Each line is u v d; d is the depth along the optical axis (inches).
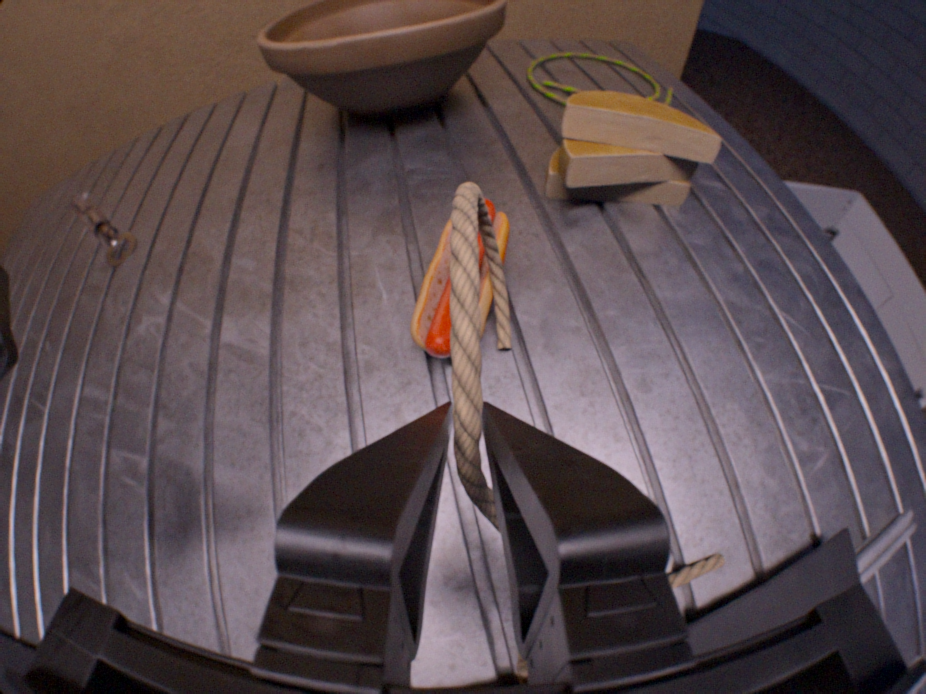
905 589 5.78
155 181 15.38
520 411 9.46
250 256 12.20
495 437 4.07
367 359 10.23
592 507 2.32
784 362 9.78
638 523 2.14
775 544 7.41
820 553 6.26
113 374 10.18
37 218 16.11
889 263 27.09
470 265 4.49
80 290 12.28
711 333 10.32
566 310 10.78
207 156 15.82
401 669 2.16
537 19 22.95
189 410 9.59
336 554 2.01
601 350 10.69
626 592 1.98
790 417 8.97
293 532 2.05
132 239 12.98
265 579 7.56
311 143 15.32
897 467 7.75
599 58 19.18
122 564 7.33
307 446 9.13
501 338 9.94
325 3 14.74
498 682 6.53
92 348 10.71
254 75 21.79
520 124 15.34
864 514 7.30
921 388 23.93
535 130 15.09
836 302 10.81
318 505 2.26
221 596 7.64
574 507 2.34
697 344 10.17
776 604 5.90
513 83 18.28
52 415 9.41
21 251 14.65
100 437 9.11
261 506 8.40
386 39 10.38
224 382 9.99
